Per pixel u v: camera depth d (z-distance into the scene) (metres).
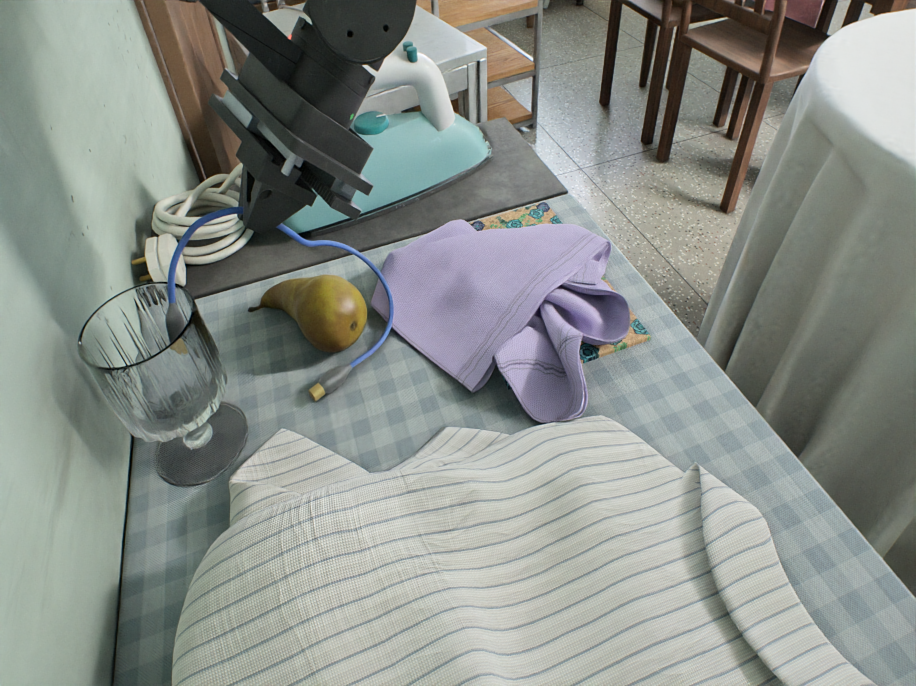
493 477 0.371
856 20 2.166
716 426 0.434
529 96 2.704
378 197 0.644
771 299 0.999
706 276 1.767
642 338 0.495
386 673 0.289
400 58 0.600
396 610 0.307
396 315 0.530
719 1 1.731
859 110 0.811
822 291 0.855
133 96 0.742
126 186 0.620
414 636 0.299
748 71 1.712
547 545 0.362
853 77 0.884
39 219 0.399
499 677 0.294
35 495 0.315
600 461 0.395
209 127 1.063
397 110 0.920
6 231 0.351
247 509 0.379
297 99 0.324
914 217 0.729
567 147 2.357
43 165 0.426
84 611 0.335
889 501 0.895
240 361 0.516
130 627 0.362
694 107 2.519
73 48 0.554
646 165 2.223
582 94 2.680
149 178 0.725
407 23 0.286
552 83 2.784
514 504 0.368
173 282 0.367
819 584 0.351
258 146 0.333
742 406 0.445
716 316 1.205
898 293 0.776
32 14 0.472
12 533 0.287
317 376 0.497
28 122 0.417
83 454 0.381
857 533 0.371
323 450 0.437
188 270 0.613
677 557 0.357
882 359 0.801
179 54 0.949
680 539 0.366
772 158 1.075
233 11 0.300
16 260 0.355
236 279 0.596
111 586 0.375
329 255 0.613
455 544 0.344
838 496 1.043
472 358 0.485
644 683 0.304
